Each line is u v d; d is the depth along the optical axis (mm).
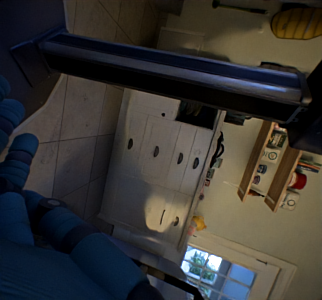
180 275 1464
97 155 1495
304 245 1924
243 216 2027
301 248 1935
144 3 1528
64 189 1193
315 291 1972
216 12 1785
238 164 1954
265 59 1747
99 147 1489
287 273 1994
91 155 1404
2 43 413
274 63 1712
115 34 1248
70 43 482
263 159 1759
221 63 434
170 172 1553
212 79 395
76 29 914
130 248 1587
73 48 466
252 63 1777
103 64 446
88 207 1603
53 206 109
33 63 483
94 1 981
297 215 1893
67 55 463
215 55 1844
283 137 1722
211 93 408
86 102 1156
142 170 1621
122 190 1702
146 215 1682
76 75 503
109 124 1543
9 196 93
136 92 1517
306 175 1816
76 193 1349
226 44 1805
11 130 103
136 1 1395
